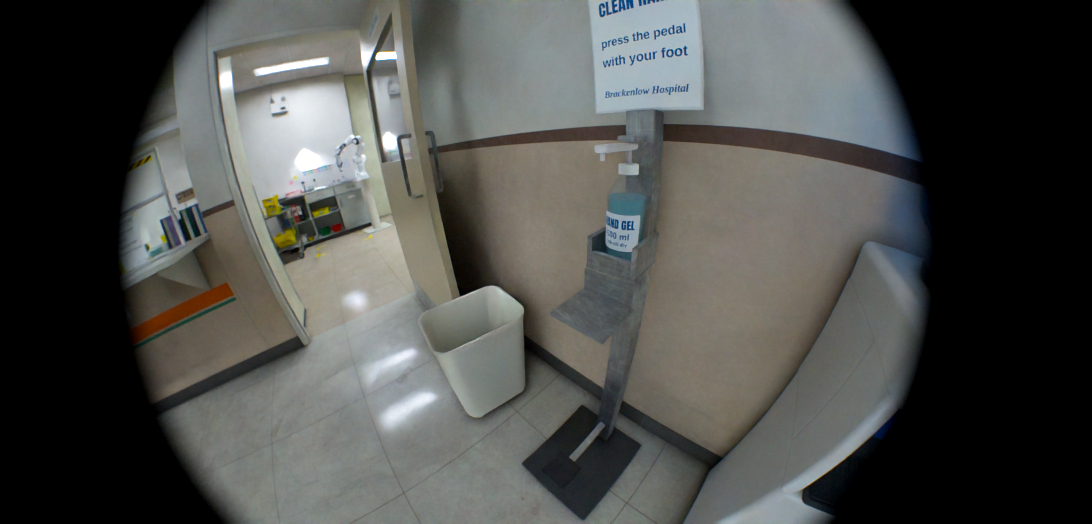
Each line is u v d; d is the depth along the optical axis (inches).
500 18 27.93
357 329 64.33
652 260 18.56
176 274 25.08
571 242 34.19
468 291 70.65
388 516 23.75
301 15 35.07
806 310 14.82
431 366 52.05
